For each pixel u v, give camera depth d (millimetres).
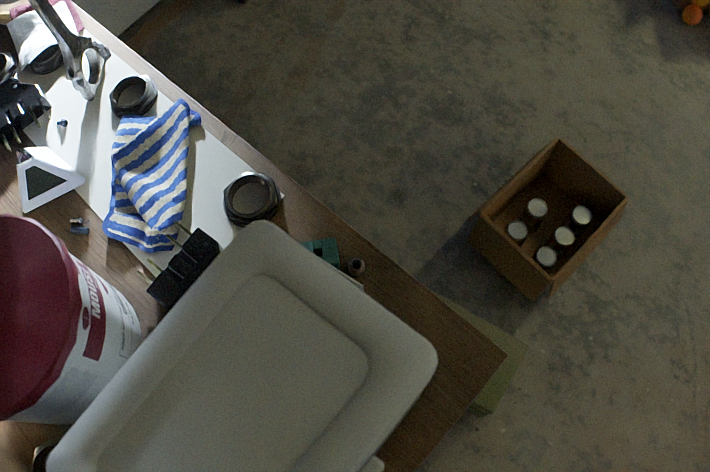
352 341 431
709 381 1413
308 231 693
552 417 1422
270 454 403
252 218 688
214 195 720
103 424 416
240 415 416
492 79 1828
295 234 692
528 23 1911
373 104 1822
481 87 1819
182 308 448
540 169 1620
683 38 1853
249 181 717
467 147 1738
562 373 1463
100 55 802
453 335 632
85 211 728
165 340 438
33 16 846
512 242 1403
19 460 608
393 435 596
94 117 784
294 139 1793
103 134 771
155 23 2041
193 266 651
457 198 1677
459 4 1962
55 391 486
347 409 409
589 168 1478
